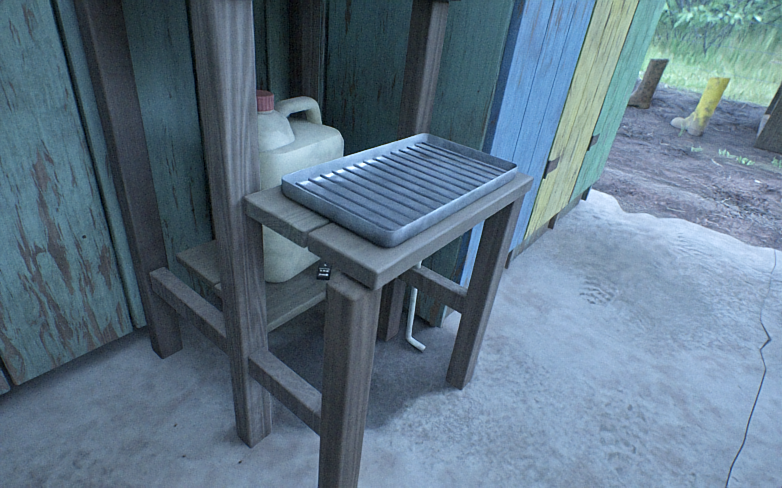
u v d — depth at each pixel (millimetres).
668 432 864
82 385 808
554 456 791
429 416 834
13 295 672
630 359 1030
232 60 439
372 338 486
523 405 881
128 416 765
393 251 450
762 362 1073
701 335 1136
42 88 599
